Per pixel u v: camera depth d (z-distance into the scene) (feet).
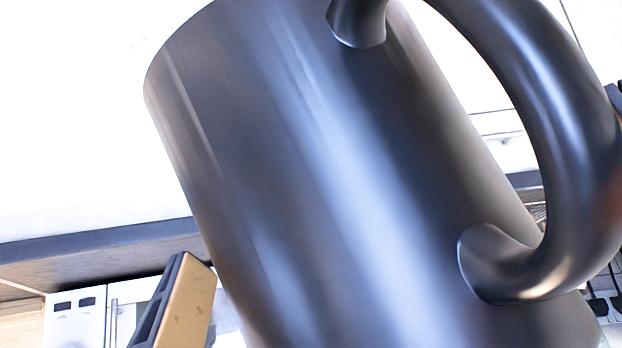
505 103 3.365
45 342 3.193
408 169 0.324
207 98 0.357
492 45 0.246
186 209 2.970
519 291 0.277
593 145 0.231
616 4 3.728
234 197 0.348
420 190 0.320
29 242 2.795
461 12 0.256
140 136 1.719
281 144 0.331
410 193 0.318
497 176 0.365
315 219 0.318
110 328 3.102
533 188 3.053
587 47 3.570
